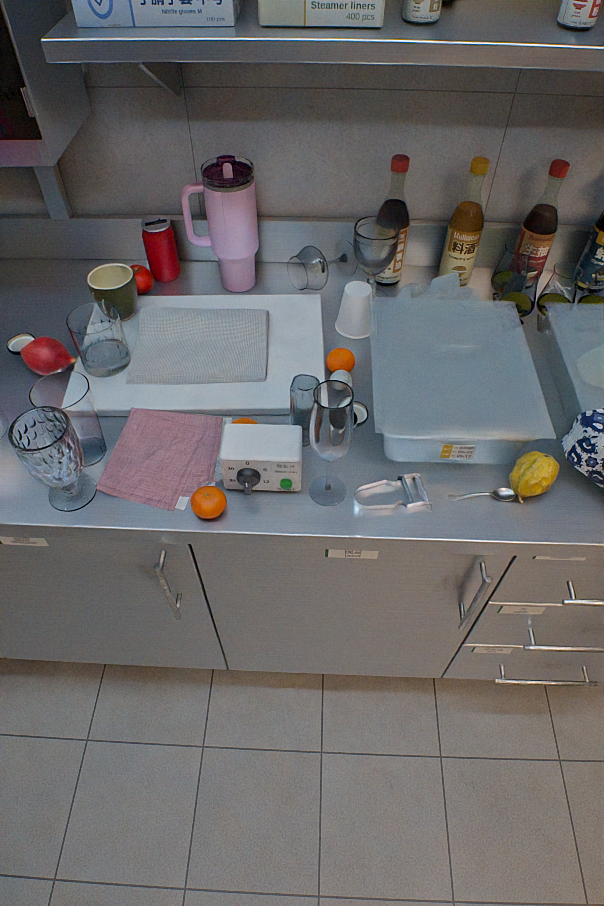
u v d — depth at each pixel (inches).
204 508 33.52
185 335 42.96
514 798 54.26
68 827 52.80
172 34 30.11
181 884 50.14
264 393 39.86
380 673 54.97
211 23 30.70
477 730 58.10
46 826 52.82
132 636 50.07
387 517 34.56
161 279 48.58
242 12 32.56
